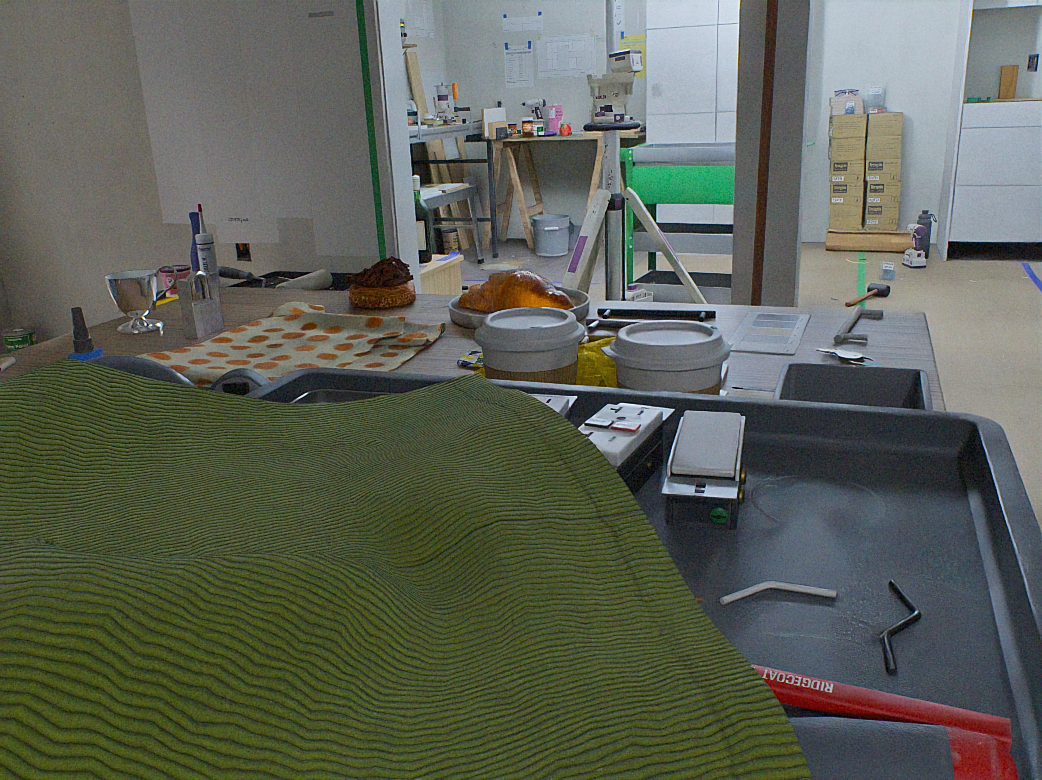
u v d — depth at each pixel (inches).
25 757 8.64
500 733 10.63
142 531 15.69
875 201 225.03
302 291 59.12
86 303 126.09
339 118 103.63
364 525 15.61
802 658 12.81
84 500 16.98
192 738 9.56
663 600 13.41
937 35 215.15
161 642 9.92
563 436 17.62
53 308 128.59
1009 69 210.97
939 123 220.69
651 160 160.12
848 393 29.08
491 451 17.43
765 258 90.22
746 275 91.39
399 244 106.15
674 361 24.93
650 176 161.05
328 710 10.68
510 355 27.84
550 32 246.68
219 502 16.76
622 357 25.67
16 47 116.64
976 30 212.09
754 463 19.41
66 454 18.00
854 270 201.81
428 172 254.42
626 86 137.02
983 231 202.40
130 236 119.67
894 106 222.97
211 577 10.87
